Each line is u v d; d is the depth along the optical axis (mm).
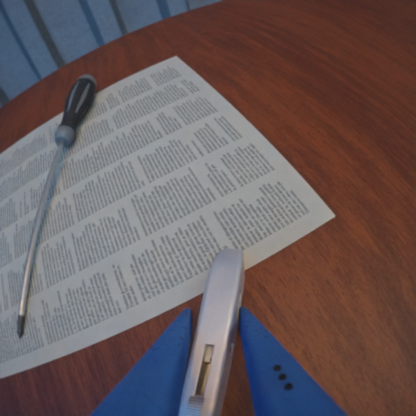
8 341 187
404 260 165
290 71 298
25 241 240
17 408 153
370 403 123
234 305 149
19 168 305
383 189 198
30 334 188
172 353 106
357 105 251
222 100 286
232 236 203
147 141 274
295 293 173
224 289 155
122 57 402
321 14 388
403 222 180
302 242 191
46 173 285
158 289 193
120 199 242
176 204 227
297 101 267
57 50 671
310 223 196
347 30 345
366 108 247
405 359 131
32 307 201
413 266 161
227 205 218
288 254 188
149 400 72
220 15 432
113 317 187
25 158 312
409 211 183
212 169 239
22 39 568
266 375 86
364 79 272
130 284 198
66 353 177
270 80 293
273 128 252
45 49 627
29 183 284
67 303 198
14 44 587
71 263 217
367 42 319
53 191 266
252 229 203
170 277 196
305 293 172
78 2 592
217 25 405
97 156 279
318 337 155
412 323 142
